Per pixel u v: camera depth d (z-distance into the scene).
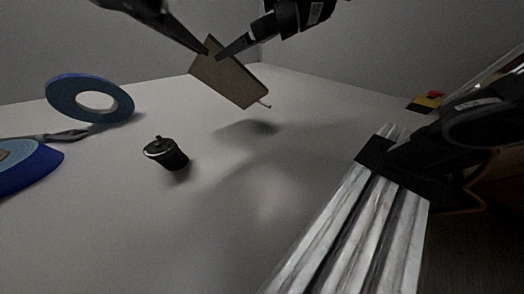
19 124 0.370
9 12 0.368
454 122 0.157
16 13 0.374
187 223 0.198
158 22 0.135
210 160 0.289
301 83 0.679
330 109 0.477
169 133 0.355
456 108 0.171
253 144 0.331
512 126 0.132
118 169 0.267
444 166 0.209
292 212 0.213
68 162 0.277
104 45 0.506
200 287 0.151
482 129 0.145
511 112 0.128
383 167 0.244
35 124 0.372
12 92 0.444
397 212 0.198
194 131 0.364
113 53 0.533
